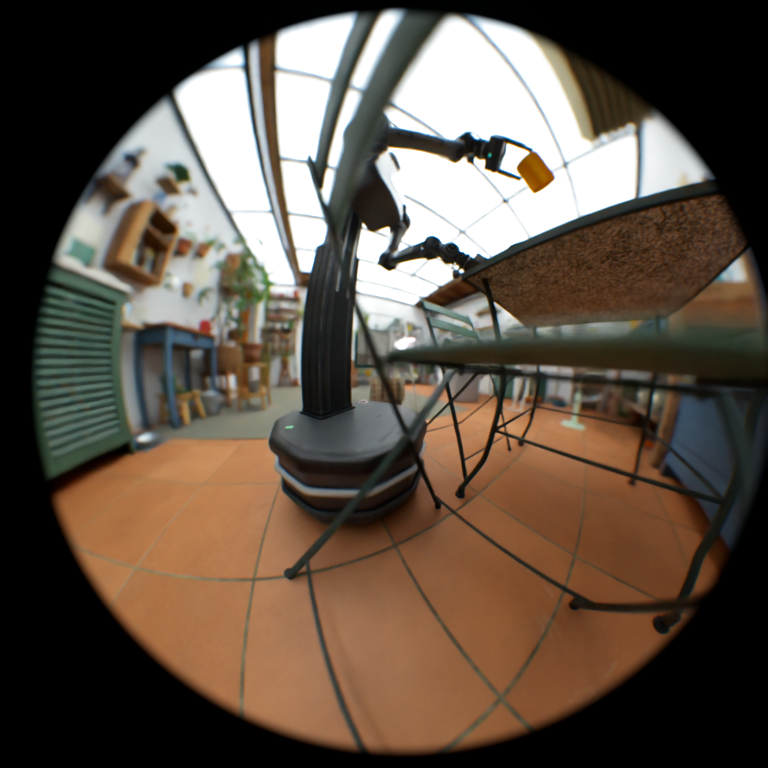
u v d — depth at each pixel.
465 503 0.359
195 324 0.679
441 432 0.927
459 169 0.578
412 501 0.382
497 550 0.192
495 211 0.943
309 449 0.241
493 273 0.291
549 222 0.794
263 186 0.475
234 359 1.027
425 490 0.430
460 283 2.652
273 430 0.292
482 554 0.192
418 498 0.394
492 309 0.325
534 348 0.060
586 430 0.676
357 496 0.203
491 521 0.277
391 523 0.299
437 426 1.034
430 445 0.757
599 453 0.399
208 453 0.347
